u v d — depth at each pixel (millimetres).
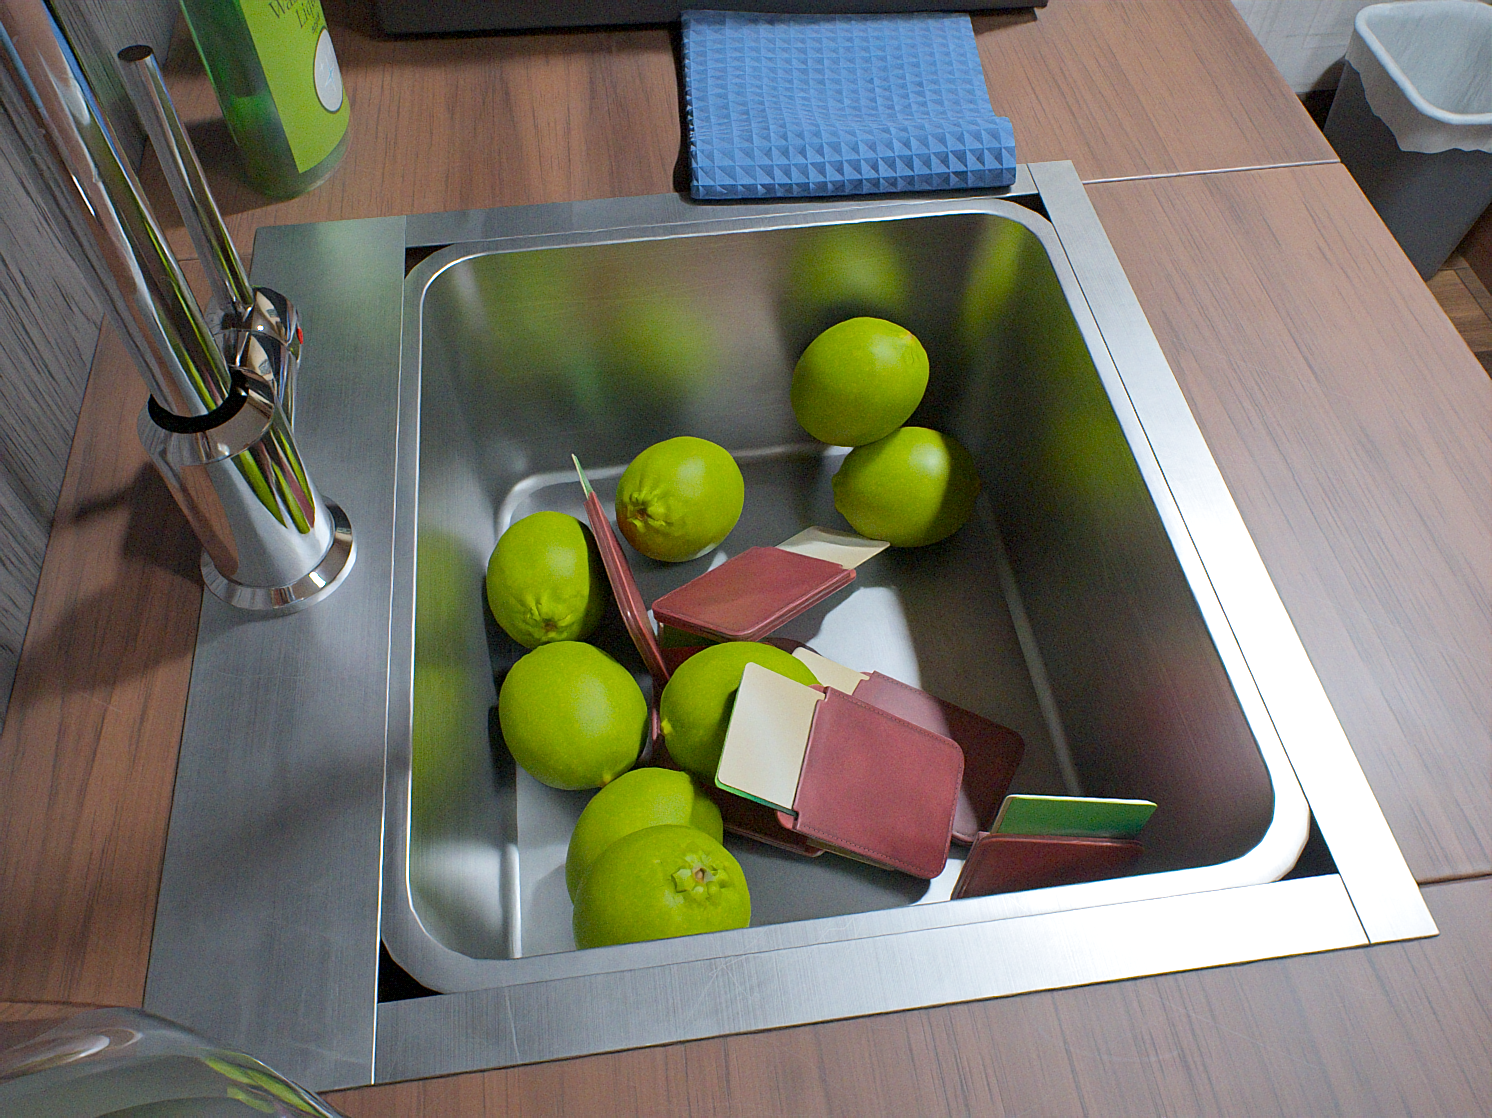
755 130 553
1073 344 510
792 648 580
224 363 359
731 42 608
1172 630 443
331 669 406
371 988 345
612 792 476
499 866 508
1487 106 1746
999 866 456
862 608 595
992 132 542
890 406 556
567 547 543
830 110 577
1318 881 364
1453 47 1782
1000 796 525
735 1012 341
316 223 540
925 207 549
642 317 570
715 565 610
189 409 355
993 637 586
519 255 533
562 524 553
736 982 346
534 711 499
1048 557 556
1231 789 410
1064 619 543
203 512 380
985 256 565
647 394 609
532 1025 339
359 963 349
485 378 579
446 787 431
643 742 517
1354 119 1757
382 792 380
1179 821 449
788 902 509
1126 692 485
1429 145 1622
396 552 435
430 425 492
